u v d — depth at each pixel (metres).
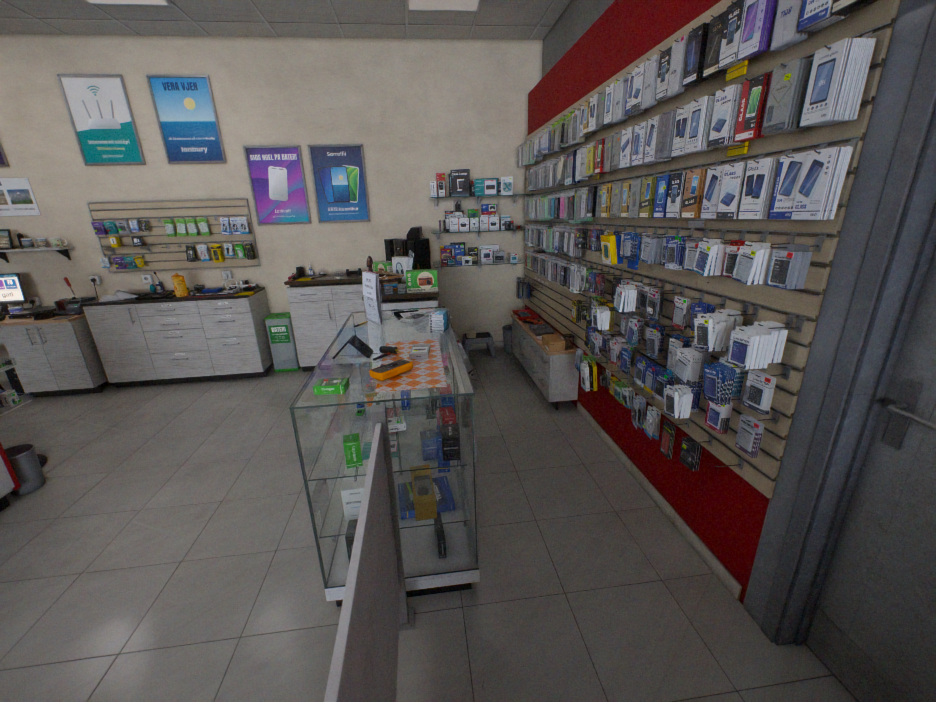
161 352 4.099
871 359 1.173
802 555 1.411
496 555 1.997
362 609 0.812
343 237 4.426
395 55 3.953
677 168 1.896
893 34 1.041
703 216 1.631
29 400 2.836
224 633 1.665
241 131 4.001
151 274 4.309
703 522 1.920
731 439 1.677
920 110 0.993
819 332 1.287
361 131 4.124
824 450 1.293
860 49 1.060
